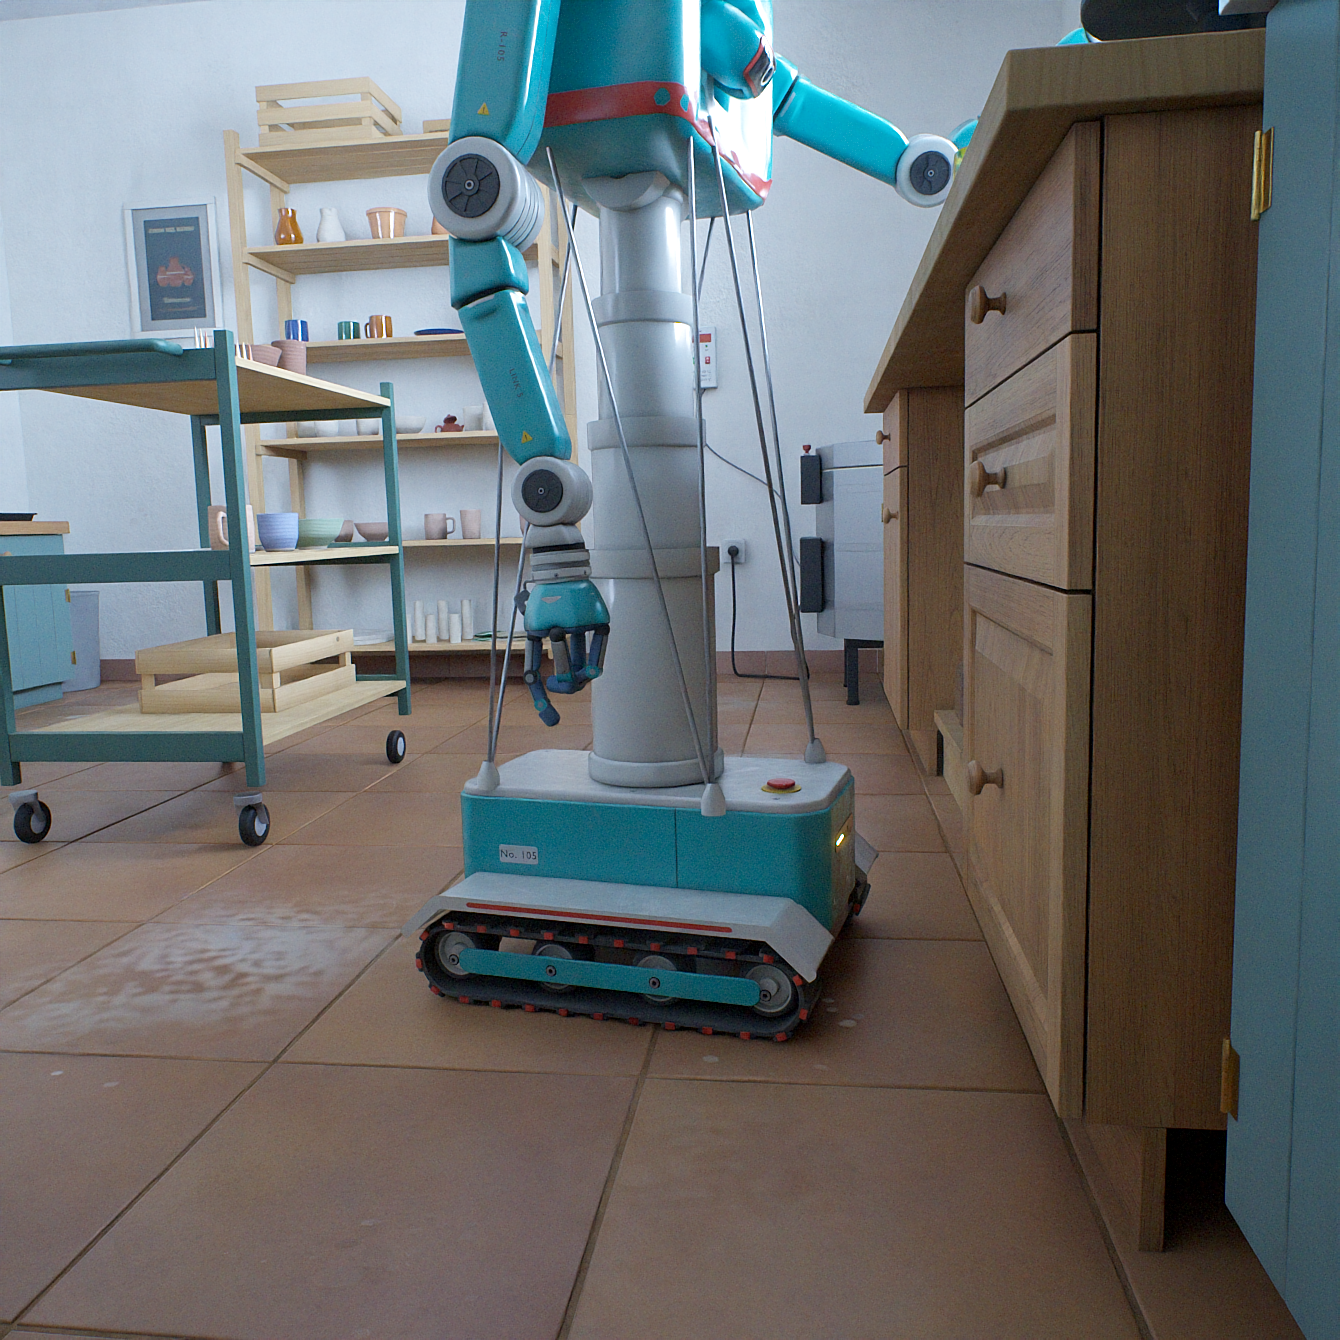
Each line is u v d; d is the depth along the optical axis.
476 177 1.049
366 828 2.130
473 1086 1.133
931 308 1.455
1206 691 0.795
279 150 3.752
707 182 1.318
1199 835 0.808
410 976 1.418
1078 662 0.806
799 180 3.885
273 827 2.157
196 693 2.286
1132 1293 0.811
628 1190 0.950
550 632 1.083
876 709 3.286
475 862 1.403
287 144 3.746
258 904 1.712
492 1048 1.216
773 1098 1.094
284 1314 0.810
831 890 1.296
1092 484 0.789
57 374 1.942
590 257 4.014
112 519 4.387
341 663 2.644
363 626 4.302
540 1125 1.056
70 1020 1.317
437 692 3.882
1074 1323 0.779
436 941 1.350
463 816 1.408
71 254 4.275
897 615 2.448
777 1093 1.103
